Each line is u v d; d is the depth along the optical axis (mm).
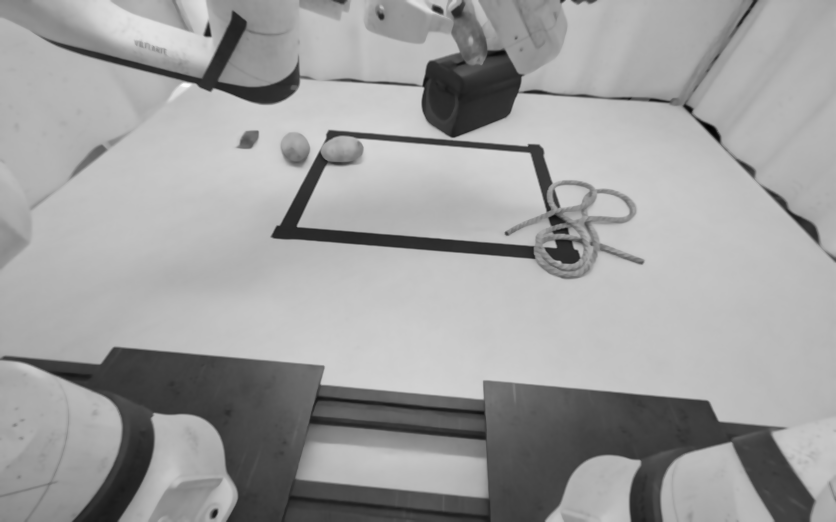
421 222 677
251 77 387
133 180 738
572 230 675
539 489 348
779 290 590
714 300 572
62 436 201
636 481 260
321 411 398
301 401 399
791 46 774
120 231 635
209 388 405
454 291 567
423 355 490
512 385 419
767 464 175
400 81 1124
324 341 500
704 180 805
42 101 696
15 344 482
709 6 909
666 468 244
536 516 334
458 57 798
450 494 381
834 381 483
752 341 522
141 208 679
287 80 411
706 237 674
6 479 173
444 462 401
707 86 1015
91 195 700
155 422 297
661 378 478
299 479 354
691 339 521
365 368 474
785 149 751
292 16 354
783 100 772
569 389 418
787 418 447
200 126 898
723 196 766
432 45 1020
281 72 396
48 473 193
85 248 605
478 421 396
